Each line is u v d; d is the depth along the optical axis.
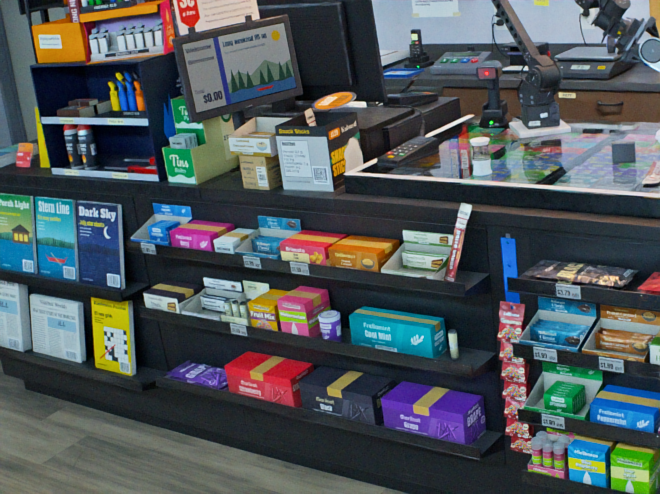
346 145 2.924
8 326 3.804
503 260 2.625
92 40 3.163
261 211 3.001
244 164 2.989
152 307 3.238
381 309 2.851
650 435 2.425
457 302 2.746
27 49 6.916
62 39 3.269
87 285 3.442
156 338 3.471
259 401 3.109
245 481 3.334
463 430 2.737
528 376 2.716
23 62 6.987
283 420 3.283
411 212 2.706
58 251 3.516
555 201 2.538
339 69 3.200
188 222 3.149
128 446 3.623
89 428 3.778
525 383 2.703
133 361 3.499
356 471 3.264
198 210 3.140
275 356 3.178
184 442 3.616
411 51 5.170
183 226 3.097
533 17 4.777
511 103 4.488
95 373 3.519
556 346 2.485
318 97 3.328
